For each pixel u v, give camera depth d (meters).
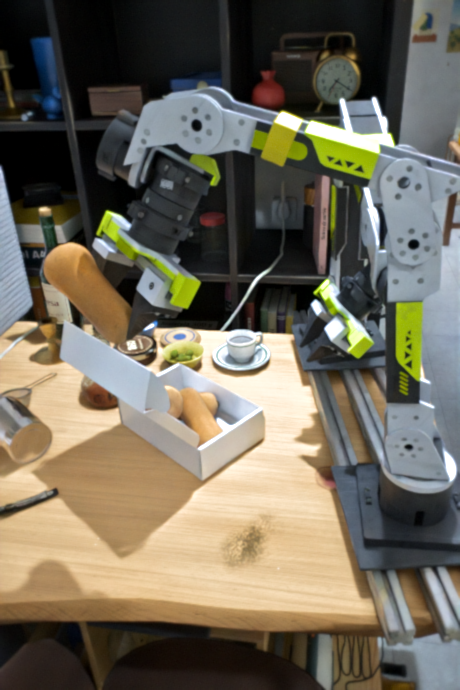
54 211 1.522
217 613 0.701
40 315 1.587
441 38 5.748
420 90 6.012
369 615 0.688
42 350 1.265
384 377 1.080
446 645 1.729
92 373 0.832
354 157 0.540
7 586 0.743
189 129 0.560
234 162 1.266
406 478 0.720
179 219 0.616
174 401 0.871
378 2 1.354
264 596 0.716
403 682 1.355
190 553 0.778
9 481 0.916
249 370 1.176
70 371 1.200
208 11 1.422
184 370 1.089
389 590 0.688
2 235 1.328
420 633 0.683
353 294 0.849
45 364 1.224
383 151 0.565
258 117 0.566
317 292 0.964
